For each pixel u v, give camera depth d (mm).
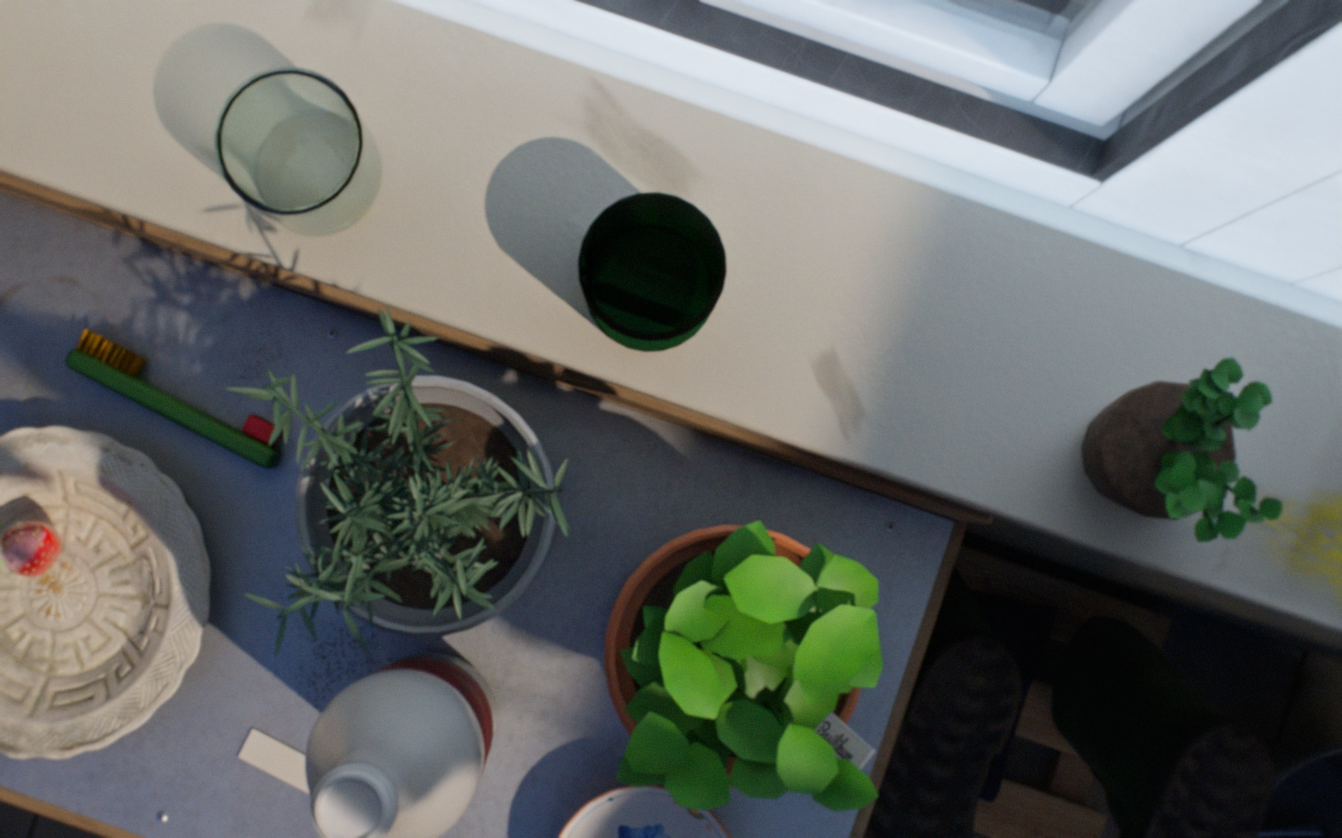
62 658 946
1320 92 595
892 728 957
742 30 805
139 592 947
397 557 864
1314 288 857
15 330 965
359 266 867
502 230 868
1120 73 718
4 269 967
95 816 952
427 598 863
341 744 745
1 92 871
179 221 868
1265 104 625
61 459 929
